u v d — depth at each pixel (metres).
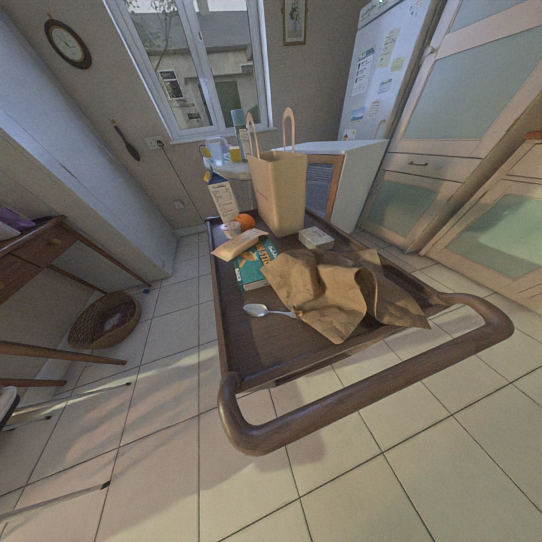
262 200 0.523
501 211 0.846
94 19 0.901
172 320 1.101
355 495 0.516
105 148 1.162
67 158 0.855
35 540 0.518
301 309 0.302
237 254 0.400
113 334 0.944
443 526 0.462
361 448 0.587
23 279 0.627
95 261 1.130
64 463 0.641
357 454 0.578
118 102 1.137
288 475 0.559
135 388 0.814
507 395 0.649
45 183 0.763
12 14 0.828
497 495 0.489
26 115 0.727
